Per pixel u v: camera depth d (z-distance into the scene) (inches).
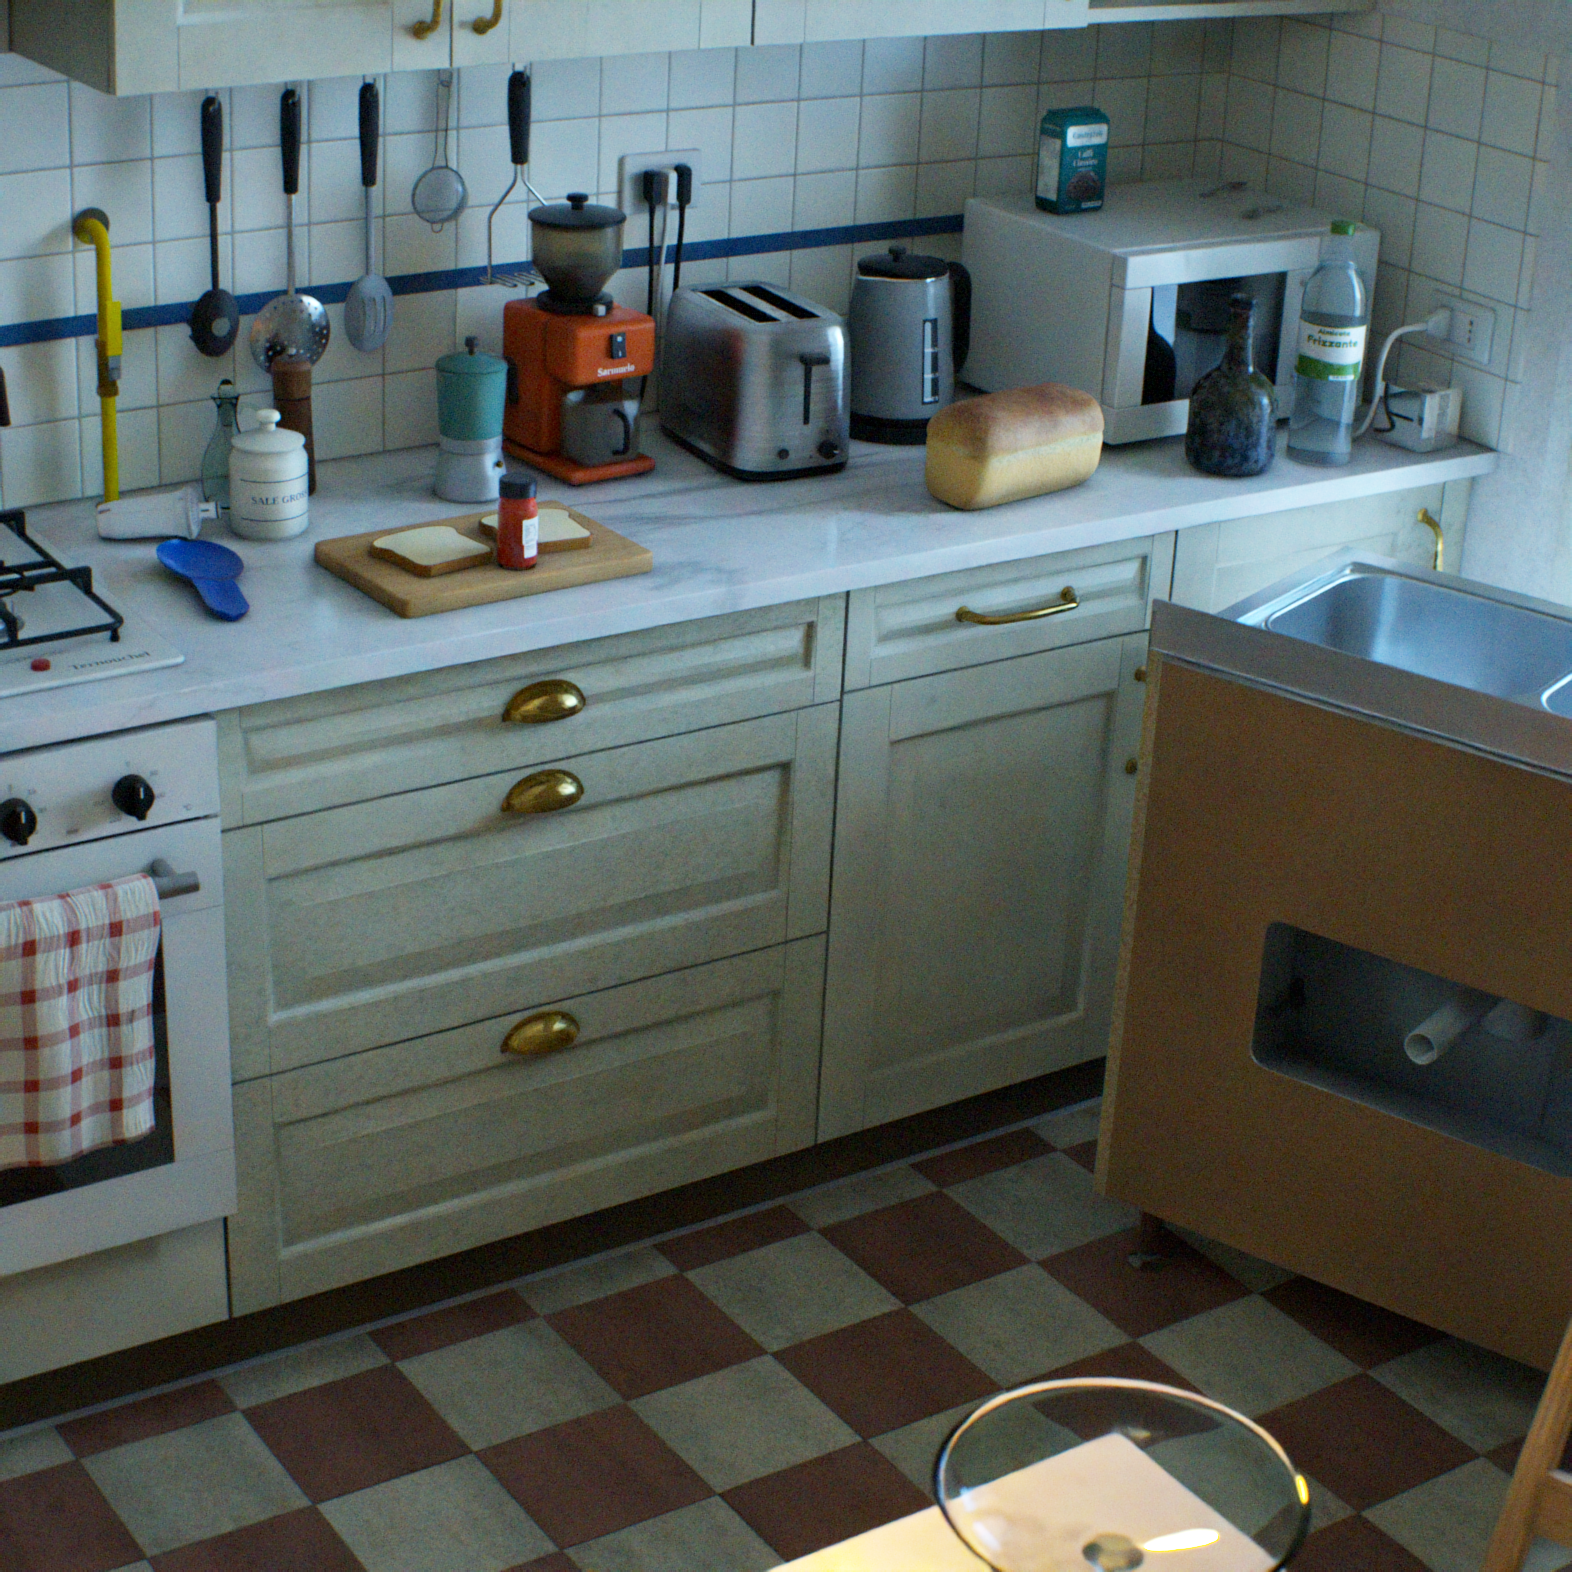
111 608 117.90
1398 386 150.21
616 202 144.14
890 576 131.28
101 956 112.16
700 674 129.37
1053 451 138.63
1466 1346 138.37
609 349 136.34
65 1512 121.87
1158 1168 138.48
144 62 114.41
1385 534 151.32
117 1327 124.43
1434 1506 126.71
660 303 147.83
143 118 128.52
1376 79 153.14
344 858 122.29
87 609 119.92
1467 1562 123.09
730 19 129.01
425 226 138.67
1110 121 159.80
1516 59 144.53
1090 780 145.75
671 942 134.05
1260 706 127.21
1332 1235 133.41
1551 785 119.62
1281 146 160.37
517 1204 134.67
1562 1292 126.63
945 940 143.94
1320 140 157.69
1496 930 123.31
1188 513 140.29
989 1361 135.92
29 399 130.51
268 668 115.61
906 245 155.16
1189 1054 135.32
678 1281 140.96
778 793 134.74
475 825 125.44
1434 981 147.30
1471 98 147.70
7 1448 125.66
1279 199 157.04
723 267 149.16
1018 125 156.35
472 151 138.56
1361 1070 151.66
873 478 141.55
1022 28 138.23
